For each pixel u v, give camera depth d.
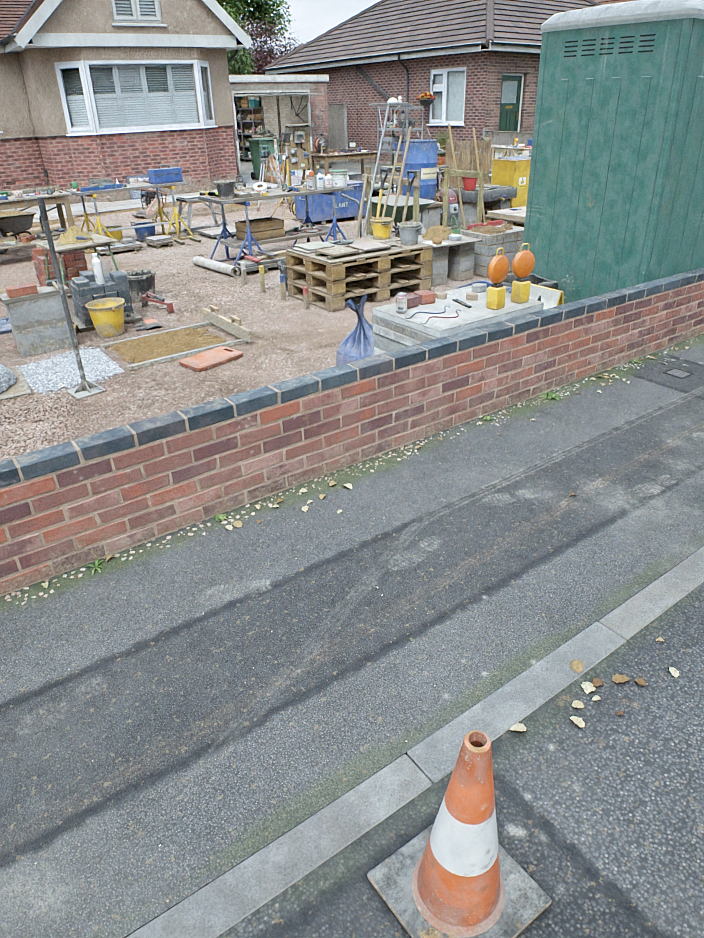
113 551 2.727
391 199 8.410
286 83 18.222
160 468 2.697
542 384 4.061
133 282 6.200
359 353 4.242
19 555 2.483
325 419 3.126
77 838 1.649
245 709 2.011
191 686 2.095
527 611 2.365
